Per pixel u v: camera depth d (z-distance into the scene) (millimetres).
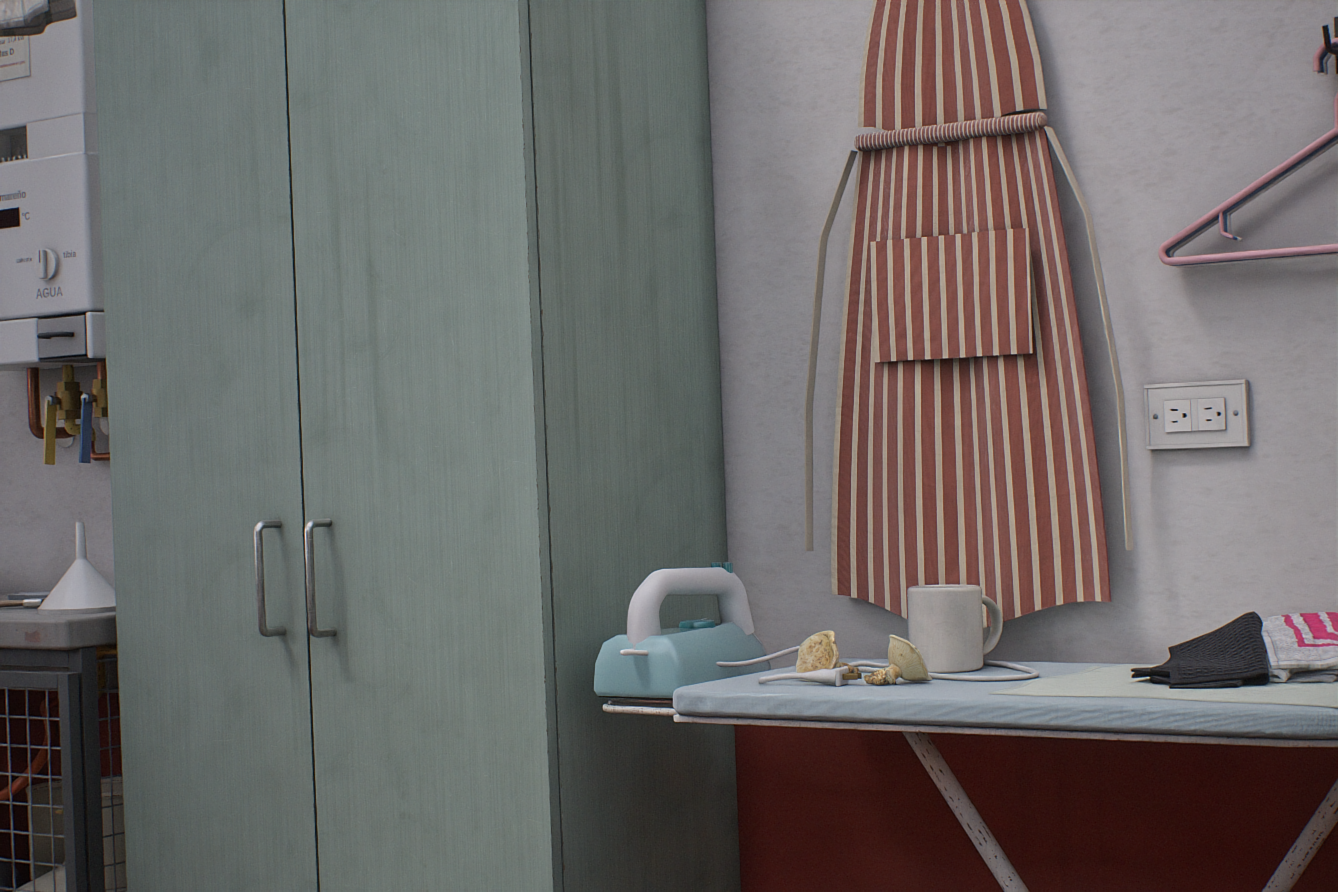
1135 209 2568
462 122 2635
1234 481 2508
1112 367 2540
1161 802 2562
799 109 2816
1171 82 2541
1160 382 2555
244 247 2839
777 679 2476
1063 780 2630
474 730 2643
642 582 2737
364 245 2725
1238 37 2496
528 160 2591
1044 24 2627
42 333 3339
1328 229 2443
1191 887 2544
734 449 2880
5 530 3681
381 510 2718
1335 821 2274
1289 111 2465
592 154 2686
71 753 2974
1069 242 2615
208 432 2881
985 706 2263
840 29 2781
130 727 2973
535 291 2593
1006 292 2607
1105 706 2192
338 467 2756
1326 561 2452
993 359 2625
